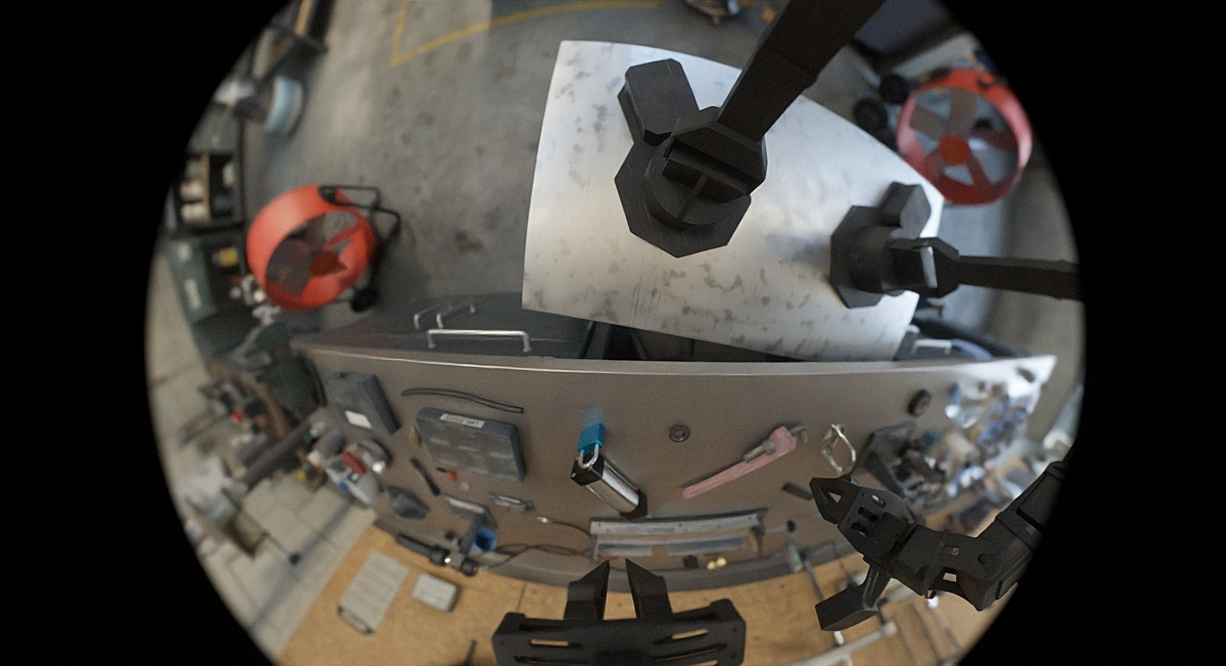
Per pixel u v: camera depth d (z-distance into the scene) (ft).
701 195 0.889
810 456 1.327
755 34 2.088
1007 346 1.642
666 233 1.174
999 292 2.887
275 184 2.913
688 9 2.022
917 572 0.226
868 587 0.324
